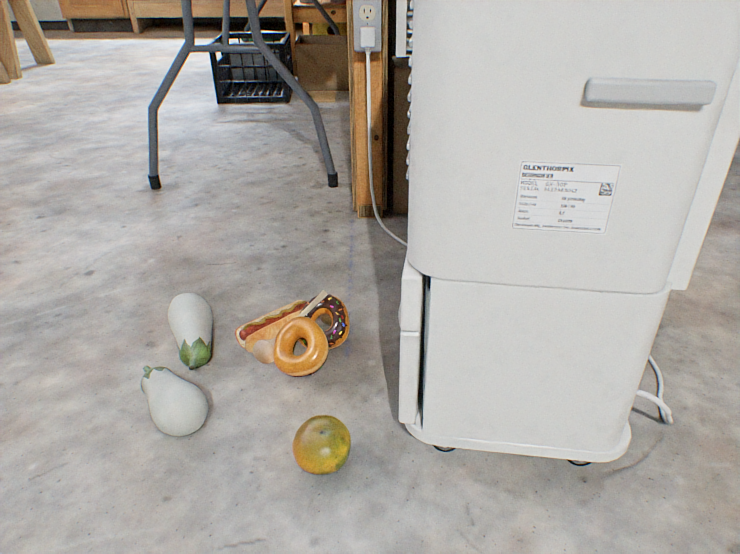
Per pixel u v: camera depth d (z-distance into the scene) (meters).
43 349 0.982
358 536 0.676
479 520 0.694
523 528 0.684
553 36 0.446
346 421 0.836
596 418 0.656
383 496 0.724
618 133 0.479
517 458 0.775
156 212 1.461
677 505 0.710
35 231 1.369
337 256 1.261
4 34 2.709
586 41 0.445
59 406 0.864
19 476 0.753
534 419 0.670
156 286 1.156
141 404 0.867
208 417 0.844
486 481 0.743
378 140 1.319
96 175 1.683
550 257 0.551
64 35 3.941
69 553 0.659
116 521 0.695
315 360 0.886
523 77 0.466
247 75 2.632
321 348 0.892
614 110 0.470
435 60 0.476
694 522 0.690
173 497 0.724
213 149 1.882
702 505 0.710
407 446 0.794
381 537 0.675
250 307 1.090
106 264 1.233
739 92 0.476
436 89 0.488
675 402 0.866
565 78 0.462
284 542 0.670
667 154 0.483
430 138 0.513
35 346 0.989
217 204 1.503
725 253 1.266
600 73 0.456
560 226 0.532
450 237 0.556
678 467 0.761
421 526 0.687
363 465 0.766
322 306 0.977
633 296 0.562
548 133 0.487
